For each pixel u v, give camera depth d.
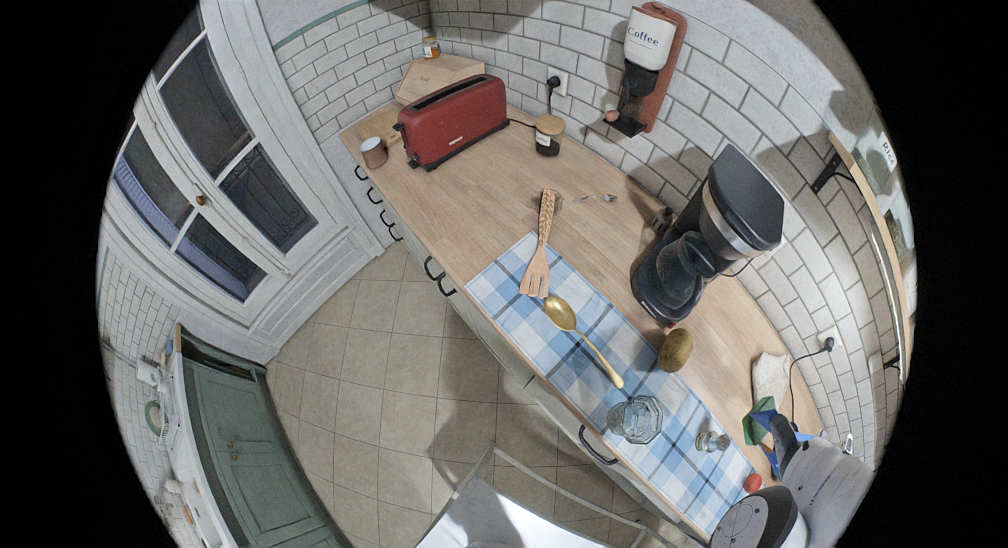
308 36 0.459
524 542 0.456
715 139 0.409
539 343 0.513
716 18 0.190
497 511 0.498
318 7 0.382
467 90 0.622
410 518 0.994
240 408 0.817
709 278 0.386
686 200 0.593
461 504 0.505
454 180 0.706
